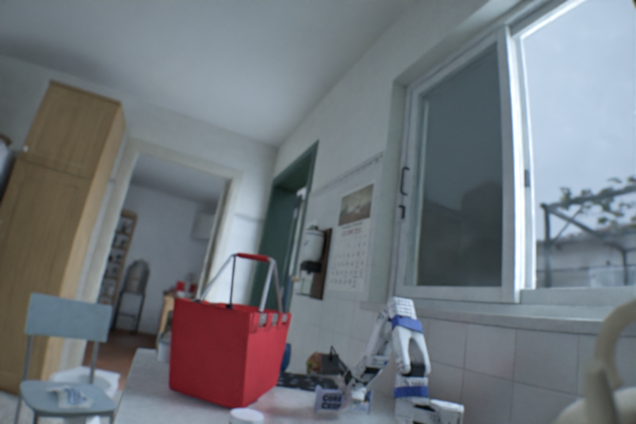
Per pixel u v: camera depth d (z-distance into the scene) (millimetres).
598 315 658
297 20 1838
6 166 2054
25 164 2060
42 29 2107
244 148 3316
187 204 6348
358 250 1483
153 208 6063
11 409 1621
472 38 1266
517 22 1106
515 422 676
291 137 3109
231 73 2405
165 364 930
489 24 1183
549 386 634
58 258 2073
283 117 2886
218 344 673
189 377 686
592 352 576
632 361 499
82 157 2241
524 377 691
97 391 1333
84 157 2248
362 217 1523
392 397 1025
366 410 802
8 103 2428
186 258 6174
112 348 3957
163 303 5764
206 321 680
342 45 1971
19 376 1834
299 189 3233
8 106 2425
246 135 3334
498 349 771
